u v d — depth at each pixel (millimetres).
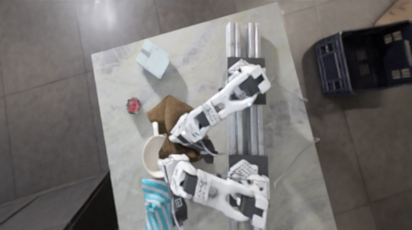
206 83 759
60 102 1449
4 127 1426
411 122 1469
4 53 1480
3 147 1413
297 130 746
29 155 1409
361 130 1458
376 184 1422
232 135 701
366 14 1548
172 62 766
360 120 1465
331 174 1424
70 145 1420
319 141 1446
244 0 1546
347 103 1477
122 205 712
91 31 1505
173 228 706
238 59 723
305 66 1500
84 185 1163
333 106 1473
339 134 1453
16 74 1465
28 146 1416
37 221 830
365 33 1481
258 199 440
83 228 804
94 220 922
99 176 1226
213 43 775
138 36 1506
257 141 707
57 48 1489
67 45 1492
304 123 749
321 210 719
